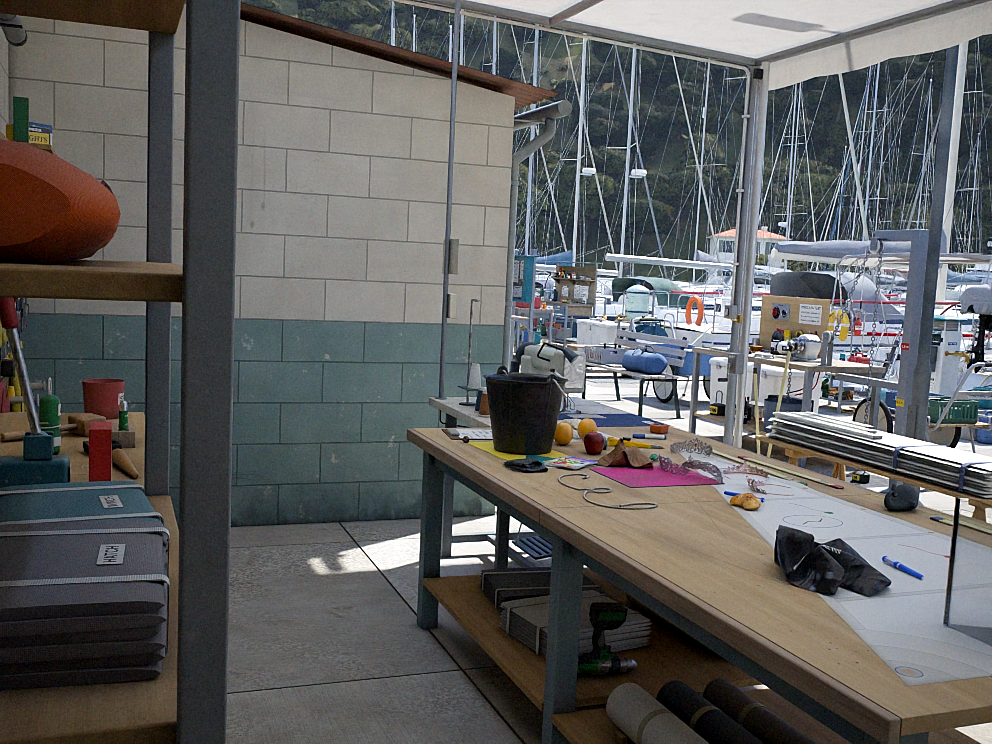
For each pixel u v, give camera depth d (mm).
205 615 777
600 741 2693
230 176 745
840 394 11400
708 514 2819
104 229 926
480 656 3803
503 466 3364
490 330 5836
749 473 3430
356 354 5577
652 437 4067
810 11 5045
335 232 5456
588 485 3128
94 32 4930
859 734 1722
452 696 3438
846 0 4815
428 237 5641
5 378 4568
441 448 3643
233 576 4612
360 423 5632
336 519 5650
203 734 787
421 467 5789
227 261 751
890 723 1541
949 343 10354
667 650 3369
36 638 864
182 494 762
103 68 4963
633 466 3471
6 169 871
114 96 4996
